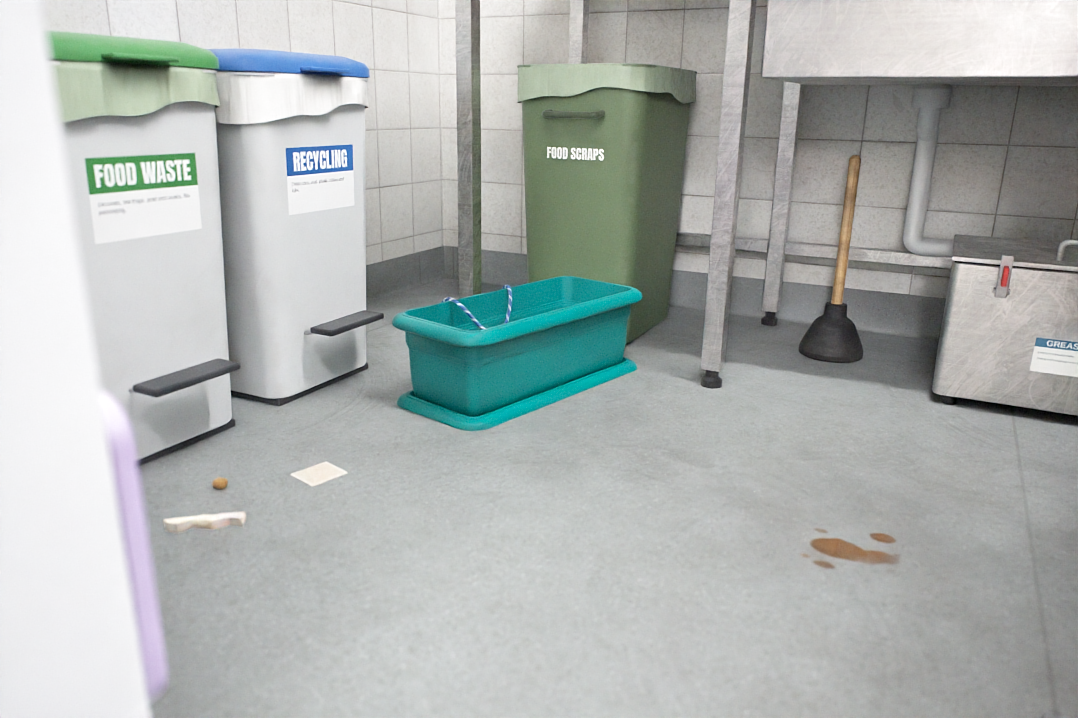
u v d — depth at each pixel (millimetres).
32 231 383
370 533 1017
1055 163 1731
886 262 1866
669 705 732
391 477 1170
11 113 366
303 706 724
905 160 1861
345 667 775
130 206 1095
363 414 1405
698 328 1988
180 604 868
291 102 1308
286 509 1074
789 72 1380
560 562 959
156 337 1170
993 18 1230
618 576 932
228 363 1216
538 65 1708
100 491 436
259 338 1398
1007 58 1234
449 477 1173
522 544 997
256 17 1727
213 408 1287
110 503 443
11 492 391
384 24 2099
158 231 1140
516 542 1002
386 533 1018
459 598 886
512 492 1131
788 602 888
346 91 1422
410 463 1217
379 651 799
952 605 887
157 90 1089
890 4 1286
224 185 1332
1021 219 1786
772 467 1222
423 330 1351
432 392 1413
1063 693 755
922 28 1275
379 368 1650
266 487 1134
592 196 1747
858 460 1252
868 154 1893
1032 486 1174
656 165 1792
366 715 715
